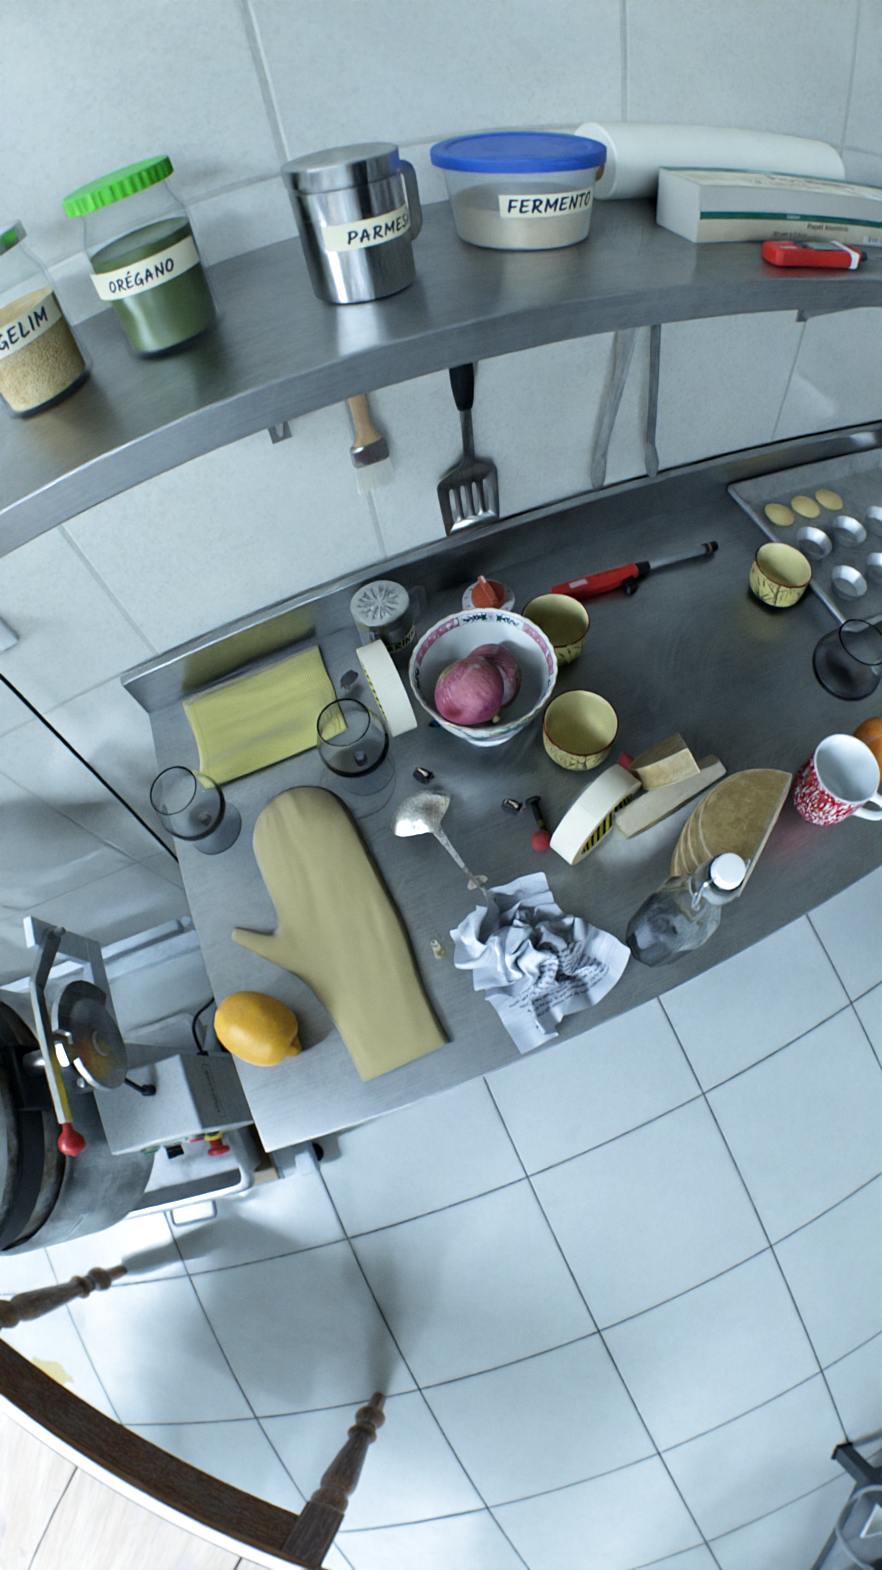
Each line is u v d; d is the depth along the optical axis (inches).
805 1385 36.66
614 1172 50.27
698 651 31.81
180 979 62.19
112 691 32.65
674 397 29.28
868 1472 25.14
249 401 12.40
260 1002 24.45
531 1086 54.66
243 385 12.29
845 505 35.35
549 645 27.46
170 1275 48.71
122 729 35.58
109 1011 31.15
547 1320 44.62
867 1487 22.83
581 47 12.29
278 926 27.82
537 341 13.50
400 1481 37.06
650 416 28.22
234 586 30.30
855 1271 41.53
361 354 12.40
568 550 35.50
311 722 31.69
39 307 11.34
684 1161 49.78
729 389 29.71
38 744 33.33
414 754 31.06
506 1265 47.54
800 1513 27.71
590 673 31.91
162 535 25.93
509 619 28.50
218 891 29.18
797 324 26.41
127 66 9.34
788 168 14.95
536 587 34.56
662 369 27.40
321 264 12.61
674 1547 28.71
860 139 15.85
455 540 32.49
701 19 10.97
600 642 32.63
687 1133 50.88
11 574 23.72
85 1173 28.66
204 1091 32.11
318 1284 47.98
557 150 12.04
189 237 11.43
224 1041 23.95
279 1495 36.20
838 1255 42.75
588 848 27.13
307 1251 49.54
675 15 10.89
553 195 12.57
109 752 36.77
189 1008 60.81
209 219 15.26
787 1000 54.67
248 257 16.46
